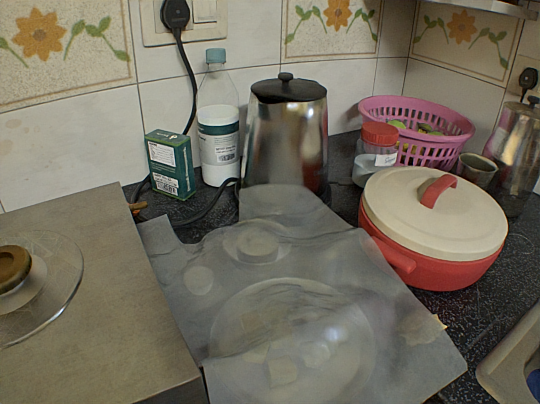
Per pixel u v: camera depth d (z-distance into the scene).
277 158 0.513
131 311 0.316
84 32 0.485
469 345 0.364
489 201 0.471
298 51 0.705
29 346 0.270
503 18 0.614
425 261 0.404
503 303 0.415
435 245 0.393
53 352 0.268
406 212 0.441
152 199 0.624
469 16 0.682
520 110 0.510
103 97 0.556
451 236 0.402
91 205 0.464
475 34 0.685
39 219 0.433
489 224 0.421
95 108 0.558
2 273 0.318
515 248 0.511
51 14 0.445
